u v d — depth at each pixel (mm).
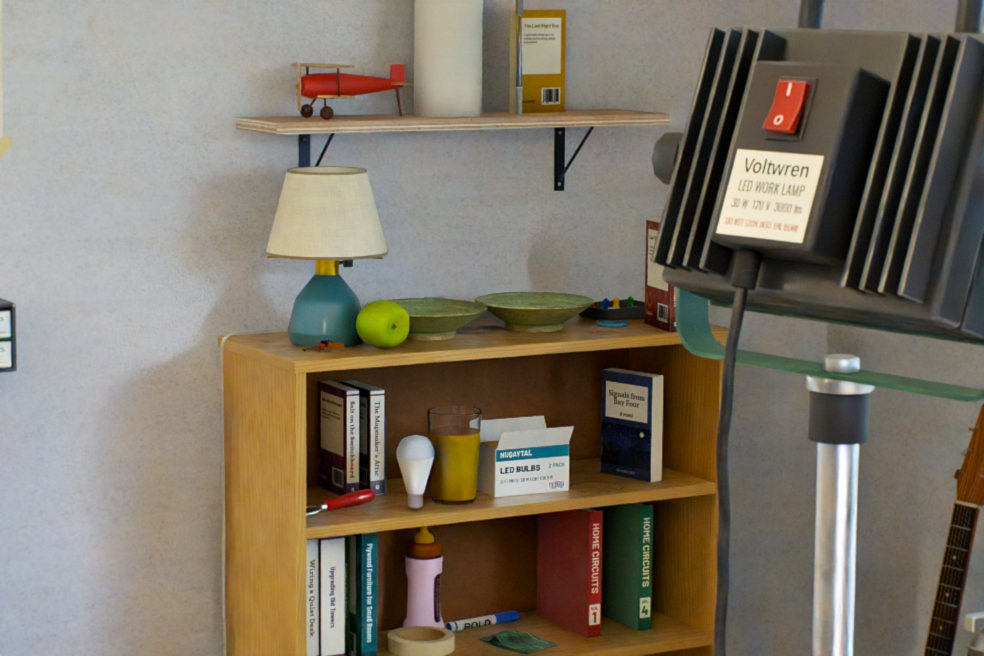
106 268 3867
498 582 4266
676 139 1533
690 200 1475
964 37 1348
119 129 3848
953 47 1362
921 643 4380
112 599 3943
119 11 3823
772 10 4417
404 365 4122
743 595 4553
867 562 4503
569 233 4270
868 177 1374
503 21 4154
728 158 1456
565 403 4286
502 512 3930
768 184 1405
